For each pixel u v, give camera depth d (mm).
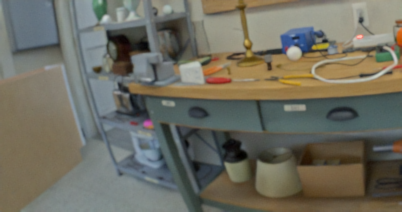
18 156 1418
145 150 1660
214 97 961
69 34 2259
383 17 1410
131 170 1584
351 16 1451
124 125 1528
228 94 944
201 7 1671
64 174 1649
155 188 1528
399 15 1389
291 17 1531
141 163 1693
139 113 1749
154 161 1697
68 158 1702
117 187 1496
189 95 991
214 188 1301
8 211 1378
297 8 1519
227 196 1227
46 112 1606
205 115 1010
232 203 1173
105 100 2542
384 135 1448
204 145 1769
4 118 1377
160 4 1758
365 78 829
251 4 1551
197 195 1244
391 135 1438
